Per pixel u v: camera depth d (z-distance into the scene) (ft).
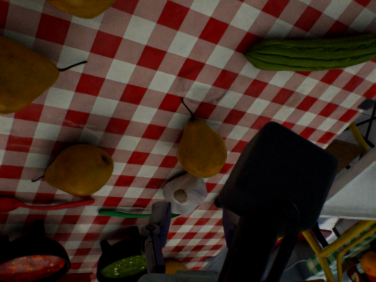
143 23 1.113
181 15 1.131
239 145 1.740
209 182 1.907
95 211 1.792
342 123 1.865
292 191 0.303
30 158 1.394
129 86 1.278
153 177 1.725
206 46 1.248
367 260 3.739
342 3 1.284
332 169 0.316
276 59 1.251
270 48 1.243
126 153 1.539
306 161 0.315
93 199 1.713
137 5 1.064
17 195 1.531
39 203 1.615
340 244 3.320
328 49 1.310
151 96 1.343
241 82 1.428
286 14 1.247
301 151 0.318
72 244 1.961
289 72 1.466
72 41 1.087
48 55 1.098
